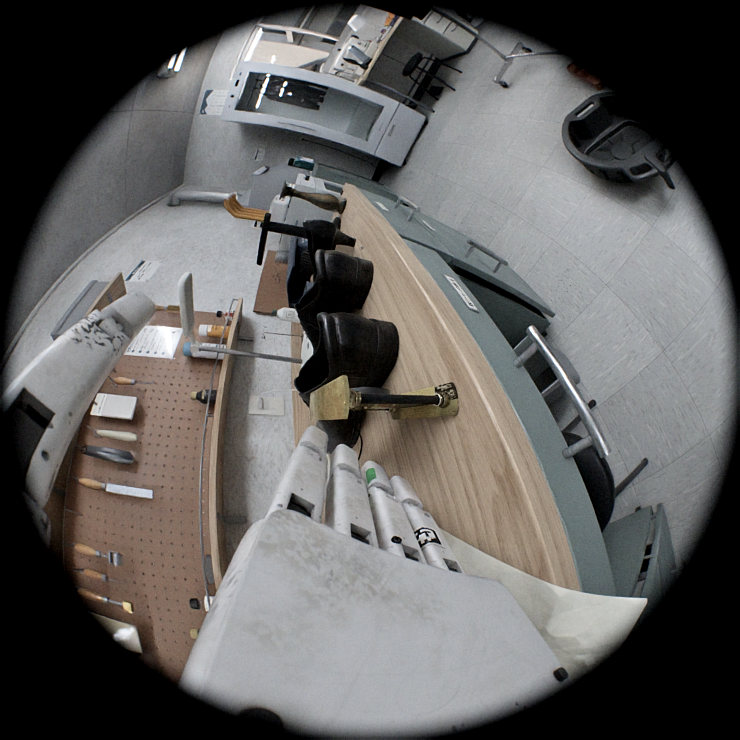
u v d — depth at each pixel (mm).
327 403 189
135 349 623
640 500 387
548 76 419
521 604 100
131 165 778
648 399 433
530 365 768
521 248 902
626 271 488
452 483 194
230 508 529
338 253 355
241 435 674
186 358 713
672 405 351
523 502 130
